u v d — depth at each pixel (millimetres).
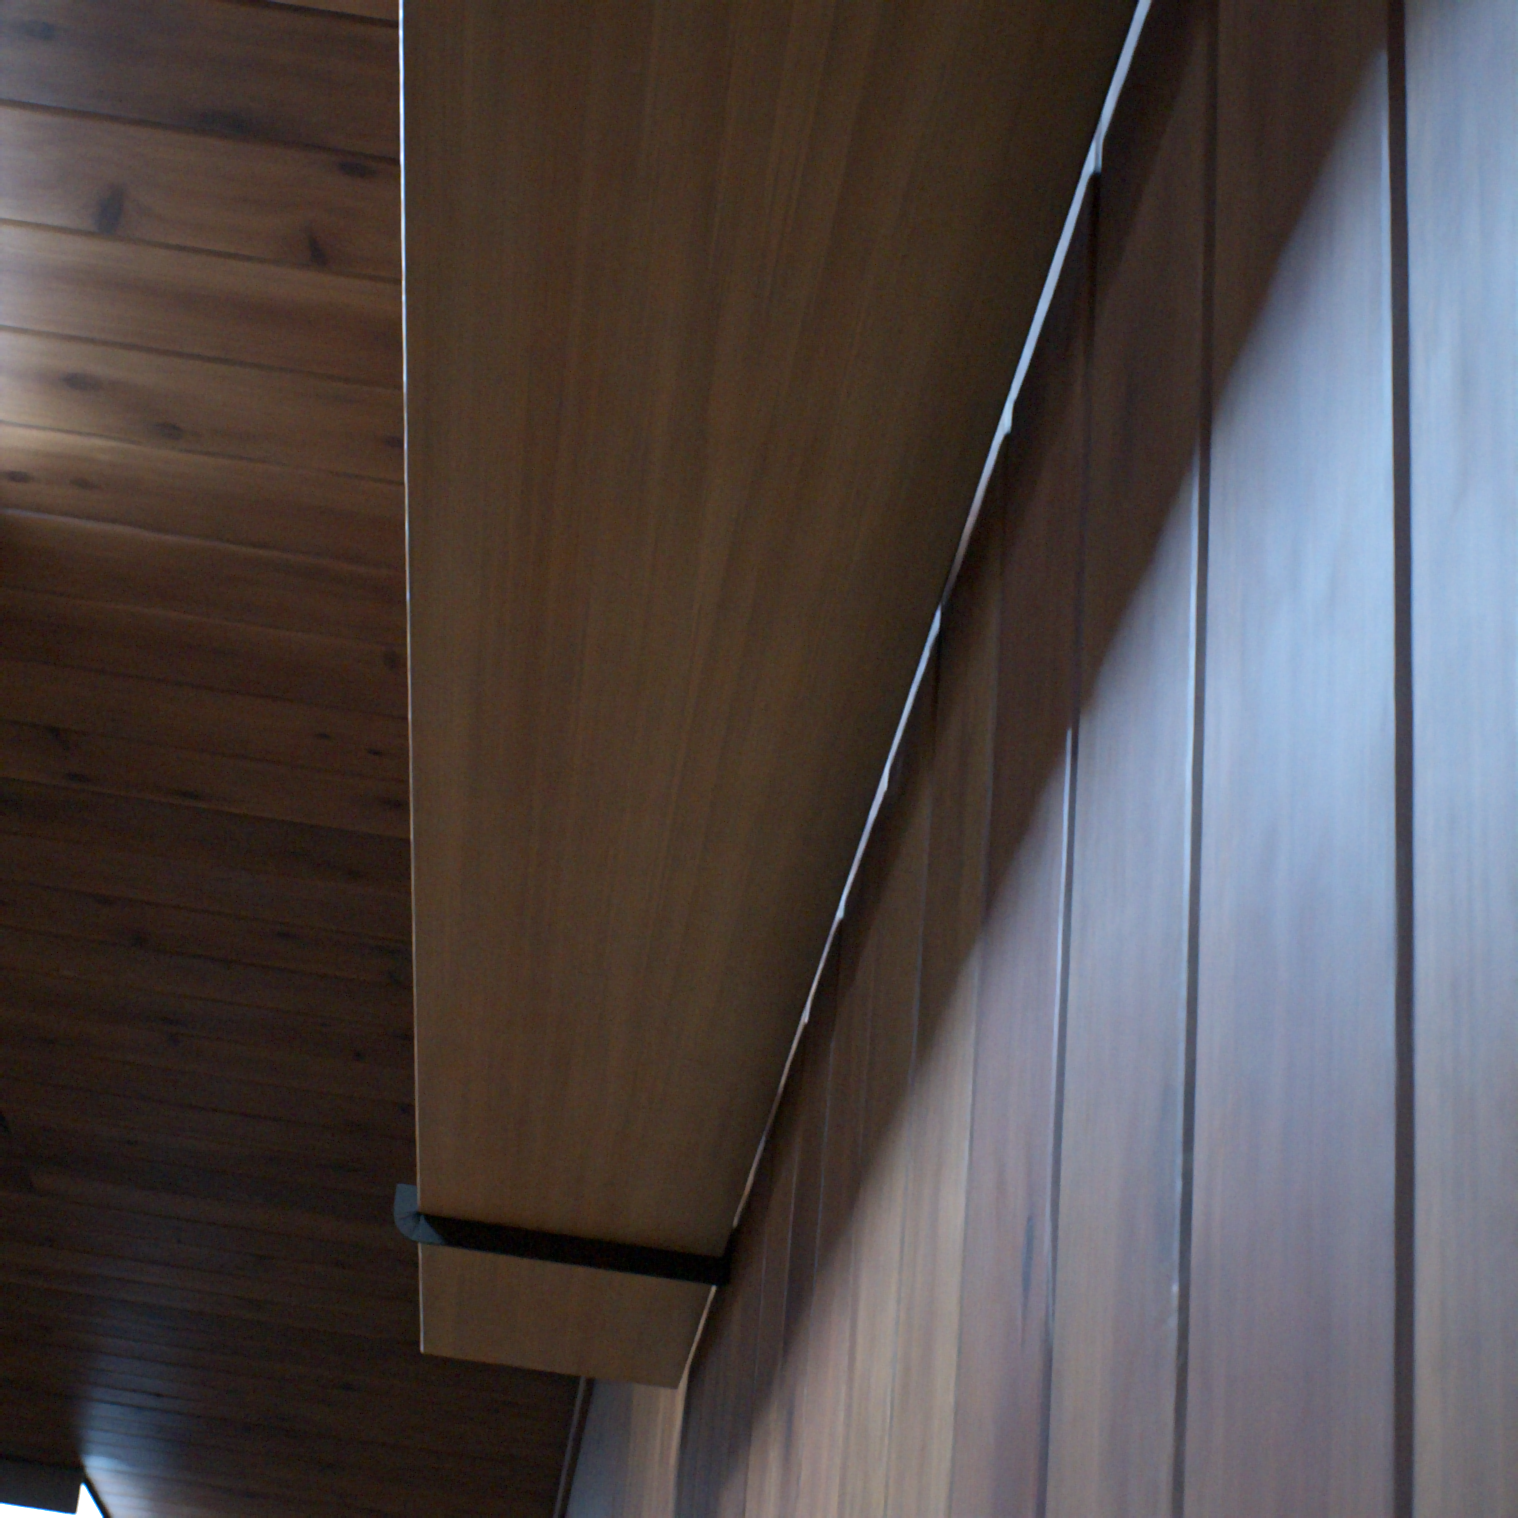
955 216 758
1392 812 413
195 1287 4276
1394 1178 392
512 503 918
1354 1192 408
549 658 1011
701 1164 1506
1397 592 425
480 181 768
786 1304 1278
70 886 2886
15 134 1768
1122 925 606
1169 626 590
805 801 1093
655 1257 1652
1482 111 402
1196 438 582
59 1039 3317
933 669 990
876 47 701
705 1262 1655
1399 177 451
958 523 899
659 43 709
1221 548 546
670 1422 2113
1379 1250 393
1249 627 515
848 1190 1077
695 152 746
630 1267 1649
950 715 932
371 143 1740
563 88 729
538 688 1033
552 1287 1757
